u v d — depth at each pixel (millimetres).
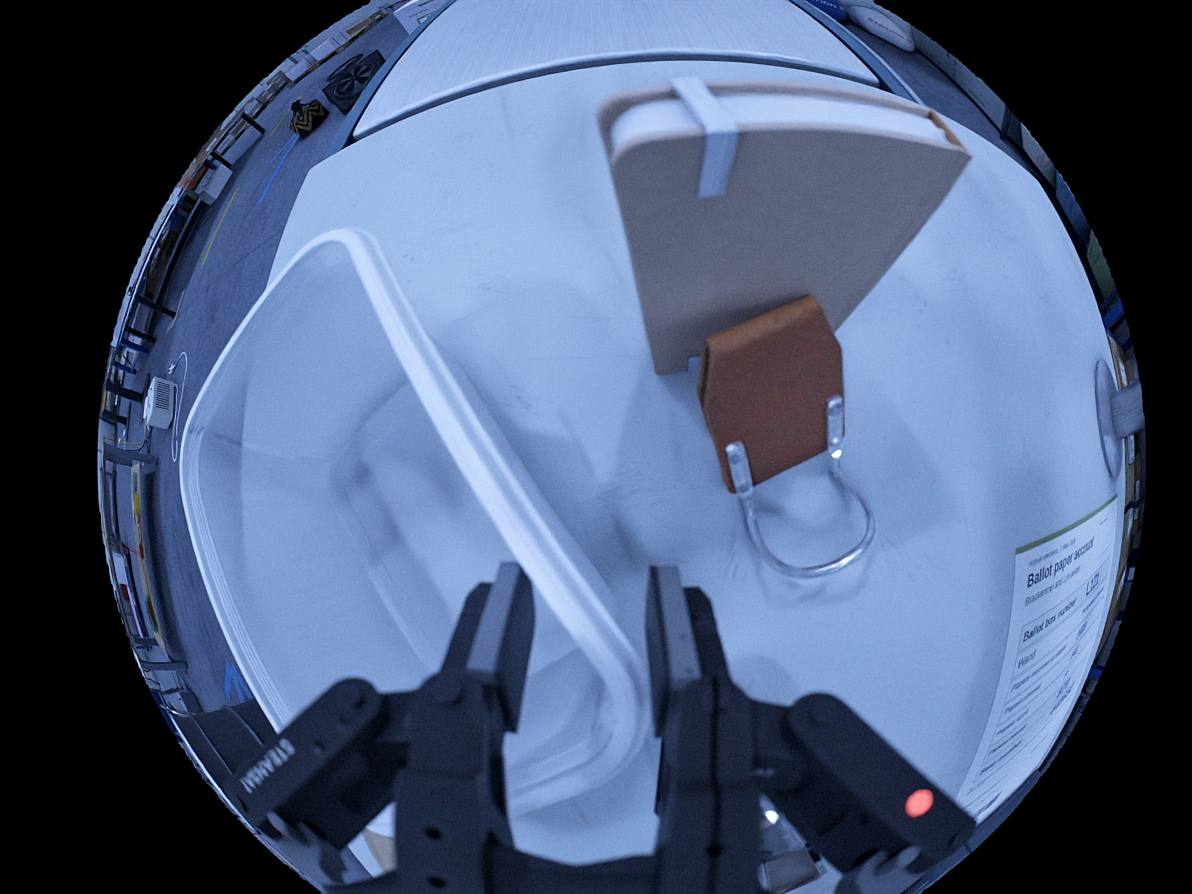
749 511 181
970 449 176
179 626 1123
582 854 181
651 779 182
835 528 183
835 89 55
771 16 213
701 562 189
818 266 111
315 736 50
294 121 1056
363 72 1065
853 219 86
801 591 182
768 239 94
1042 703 144
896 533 179
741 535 188
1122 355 514
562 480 199
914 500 179
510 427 204
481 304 211
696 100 57
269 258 1143
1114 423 136
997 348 177
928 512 177
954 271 183
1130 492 492
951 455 177
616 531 194
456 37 251
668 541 191
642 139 58
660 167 65
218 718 675
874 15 596
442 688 66
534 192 214
